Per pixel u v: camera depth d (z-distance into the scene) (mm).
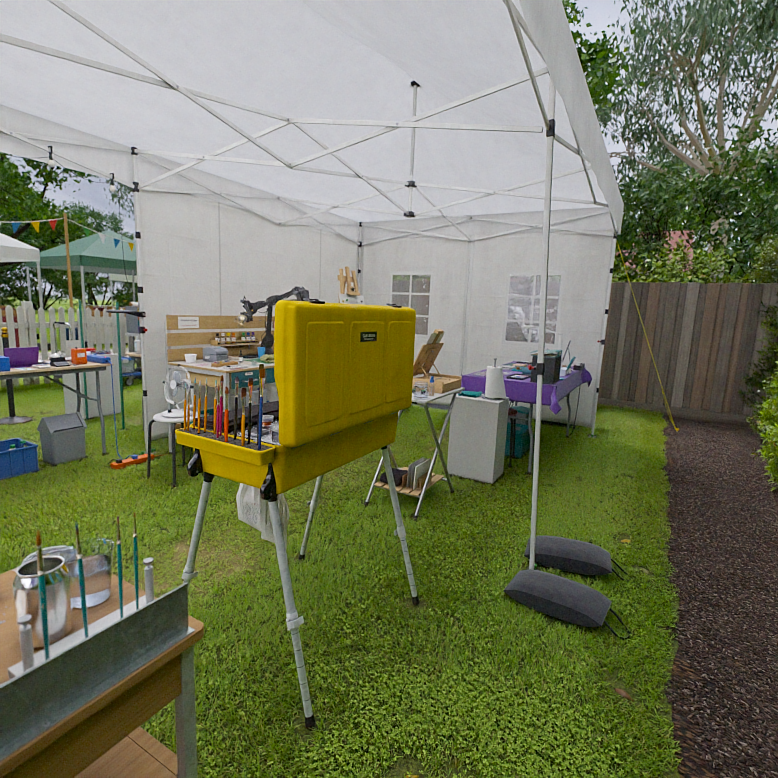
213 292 4167
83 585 653
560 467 3852
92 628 694
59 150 3024
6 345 4421
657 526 2819
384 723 1387
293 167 2773
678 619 1966
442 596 2056
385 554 2365
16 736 530
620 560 2391
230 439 1356
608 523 2842
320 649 1703
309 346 1277
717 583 2241
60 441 3417
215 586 2035
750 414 5677
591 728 1393
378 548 2400
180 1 2411
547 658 1698
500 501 3090
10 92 2666
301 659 1377
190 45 2655
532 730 1373
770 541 2708
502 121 3404
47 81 2646
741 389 5683
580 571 2240
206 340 3906
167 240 3727
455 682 1582
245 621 1840
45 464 3446
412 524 2710
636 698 1547
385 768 1273
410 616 1891
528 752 1326
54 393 5936
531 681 1600
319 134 3929
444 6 1900
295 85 3247
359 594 2045
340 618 1877
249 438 1322
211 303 4162
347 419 1487
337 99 3600
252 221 4459
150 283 3646
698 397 5912
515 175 4461
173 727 1350
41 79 2623
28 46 1585
